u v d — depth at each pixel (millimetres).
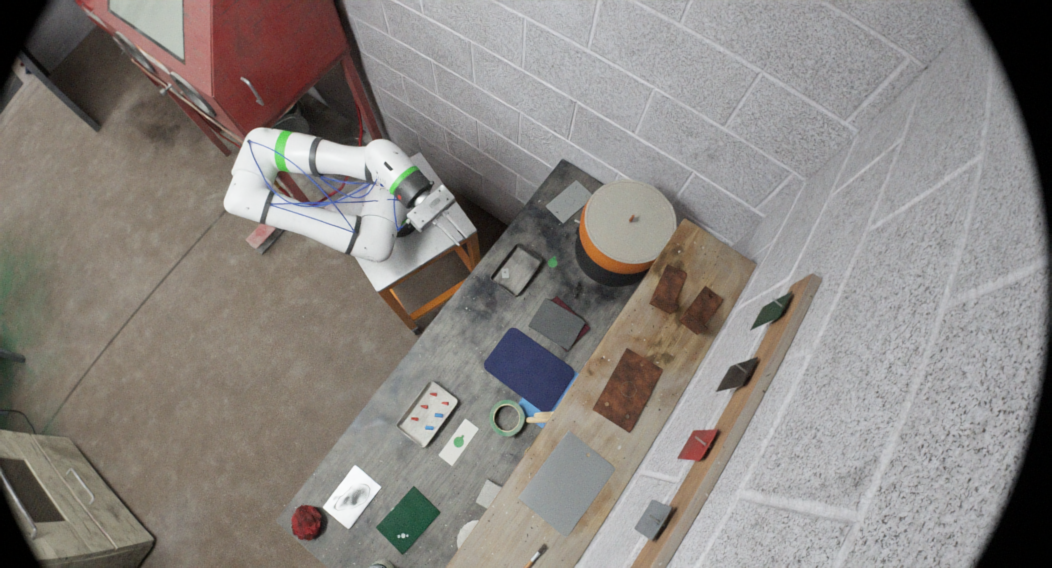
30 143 2753
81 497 1840
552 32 1236
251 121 1673
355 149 1387
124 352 2332
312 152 1367
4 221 2572
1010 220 327
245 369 2318
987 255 341
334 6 1680
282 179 2028
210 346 2350
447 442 1389
